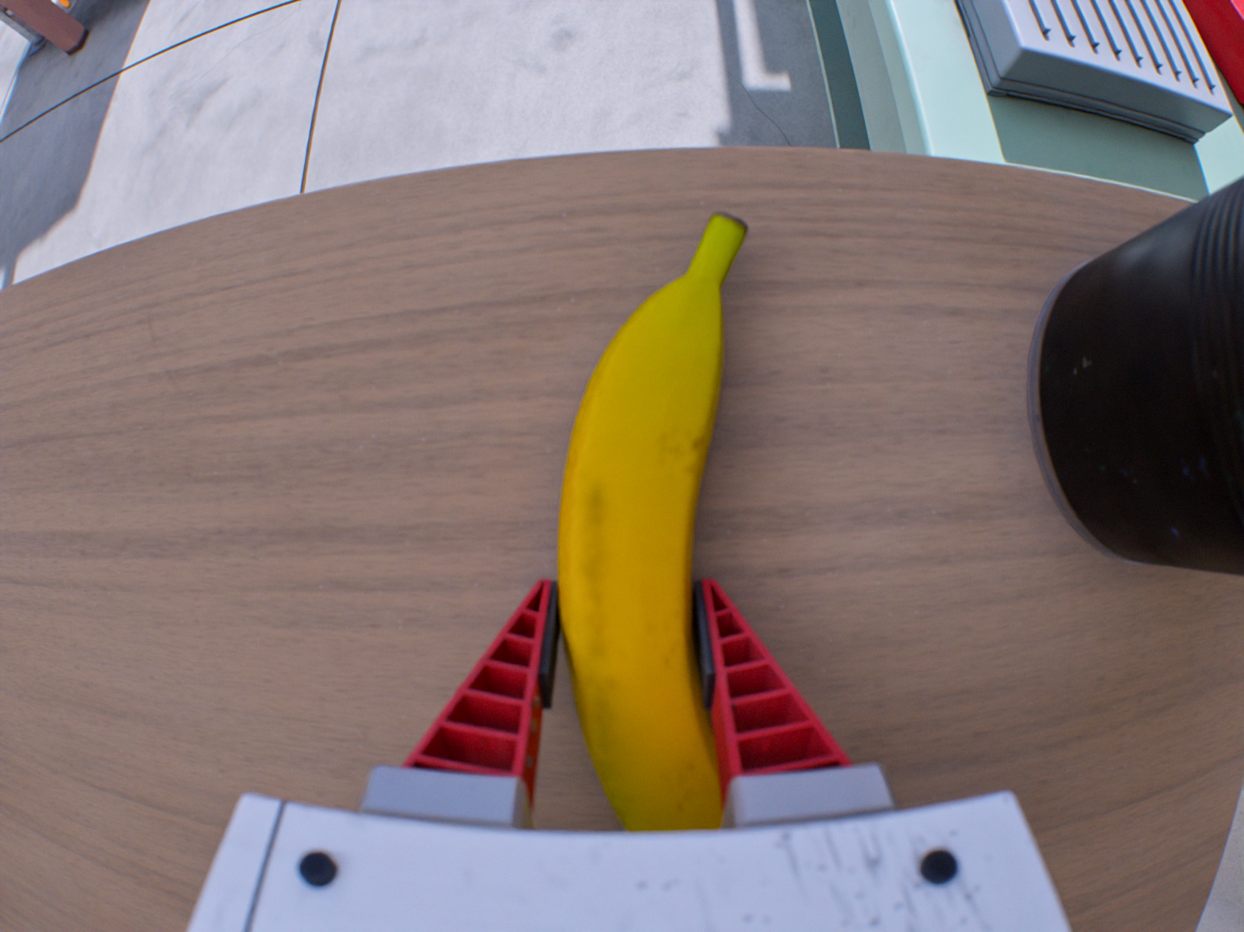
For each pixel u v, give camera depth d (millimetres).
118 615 177
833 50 834
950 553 168
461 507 173
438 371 175
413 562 173
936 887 71
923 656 167
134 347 180
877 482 169
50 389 182
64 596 178
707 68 1049
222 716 174
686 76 1050
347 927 66
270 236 180
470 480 173
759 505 170
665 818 139
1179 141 268
